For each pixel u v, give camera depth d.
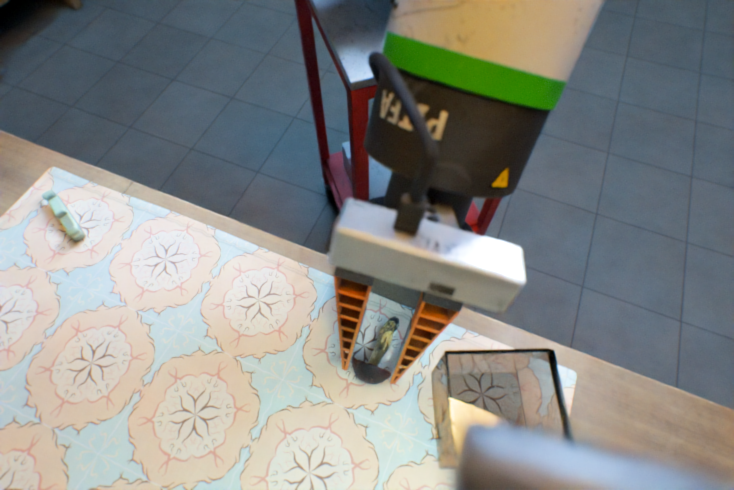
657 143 1.604
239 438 0.339
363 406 0.350
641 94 1.729
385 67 0.196
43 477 0.327
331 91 1.745
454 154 0.211
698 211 1.458
